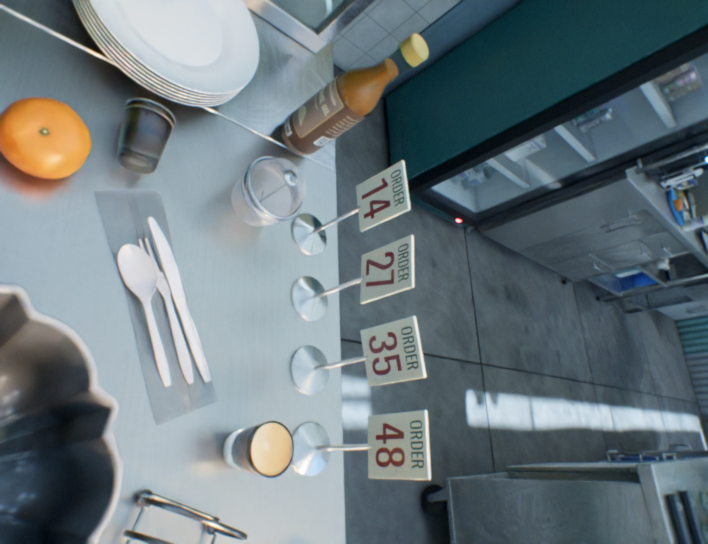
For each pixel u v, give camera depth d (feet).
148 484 1.379
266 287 1.871
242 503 1.560
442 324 7.607
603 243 9.212
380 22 6.769
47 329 1.053
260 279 1.862
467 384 7.638
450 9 6.629
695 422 16.849
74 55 1.580
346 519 5.272
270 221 1.778
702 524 4.783
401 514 5.867
